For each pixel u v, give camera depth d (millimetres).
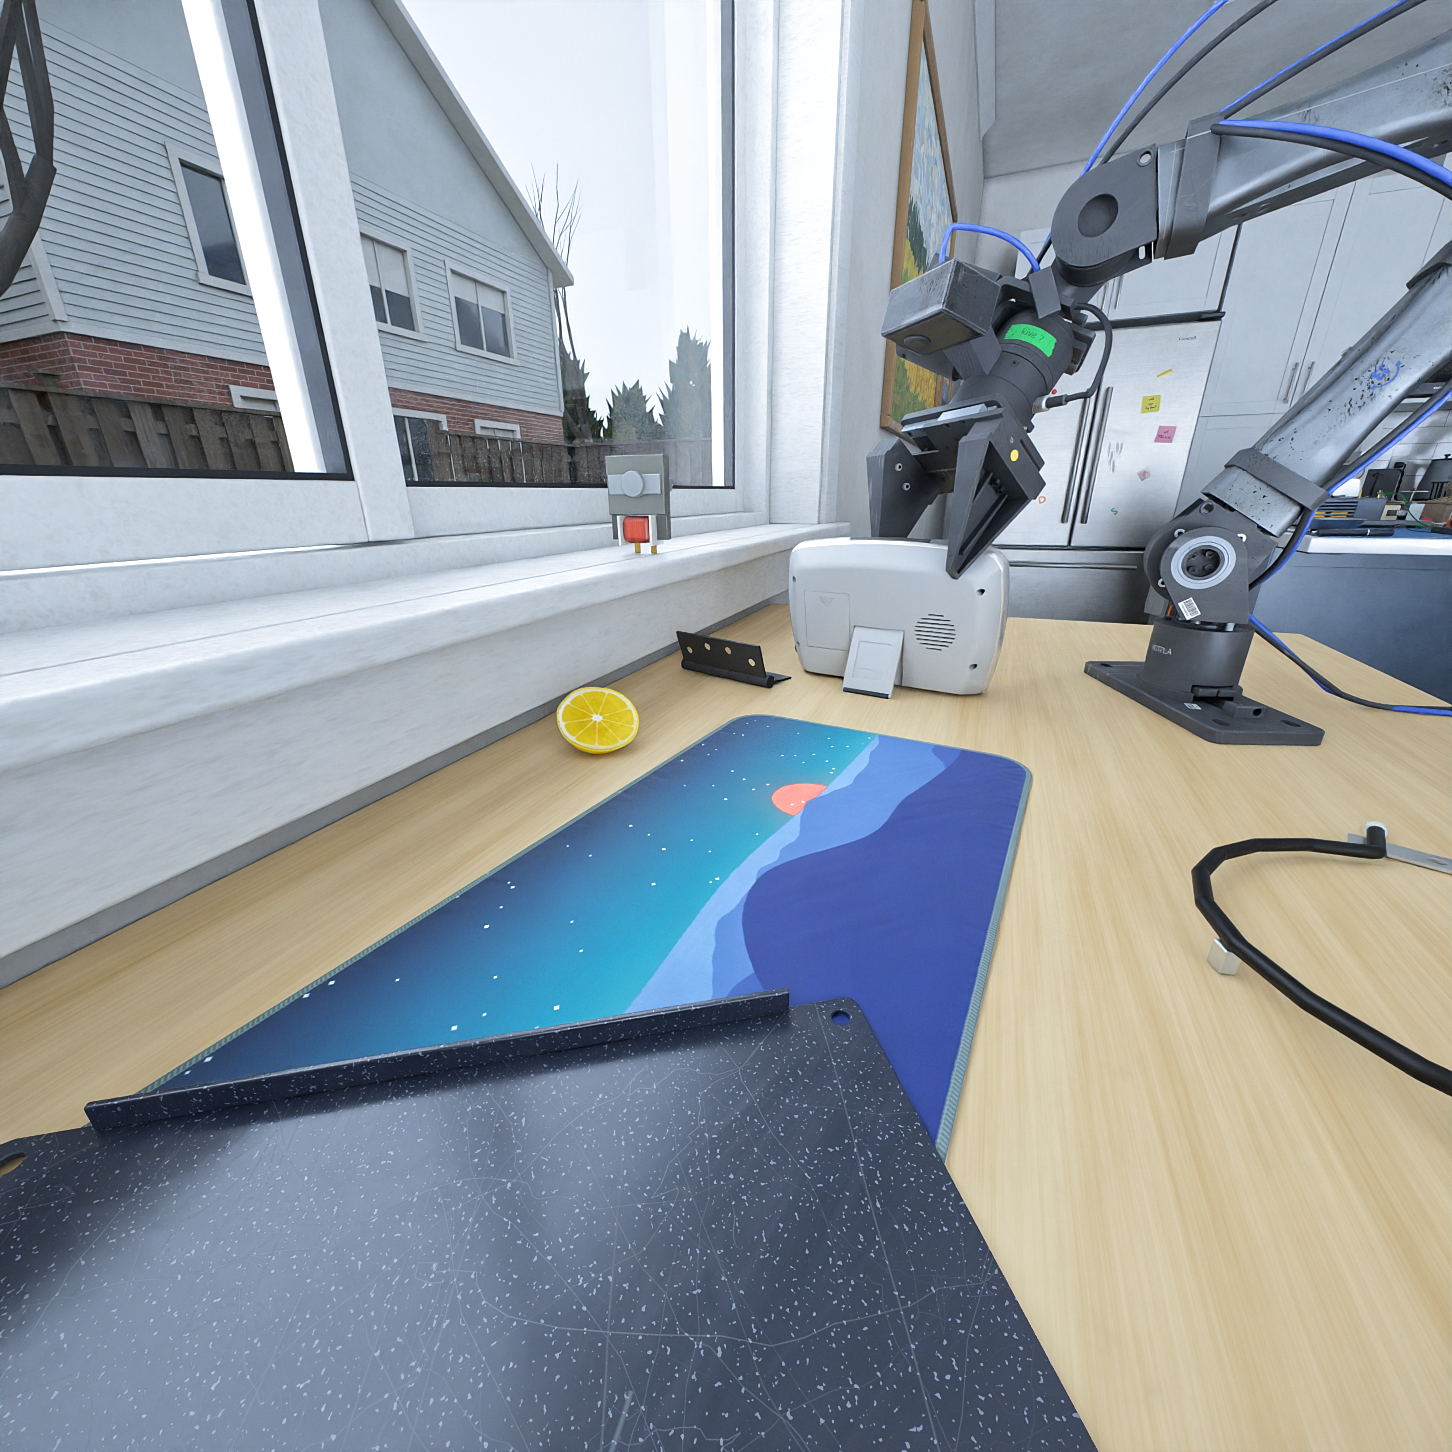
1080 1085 182
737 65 949
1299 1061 189
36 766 217
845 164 1008
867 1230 144
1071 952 235
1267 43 2530
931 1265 137
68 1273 138
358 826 331
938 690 529
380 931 251
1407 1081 183
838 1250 140
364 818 339
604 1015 207
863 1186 153
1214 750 415
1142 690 505
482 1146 164
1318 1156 162
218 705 239
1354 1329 129
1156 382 2993
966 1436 112
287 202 378
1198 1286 136
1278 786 364
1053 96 2855
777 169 1028
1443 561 1656
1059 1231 147
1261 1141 166
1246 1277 138
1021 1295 135
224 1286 135
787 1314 129
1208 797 352
